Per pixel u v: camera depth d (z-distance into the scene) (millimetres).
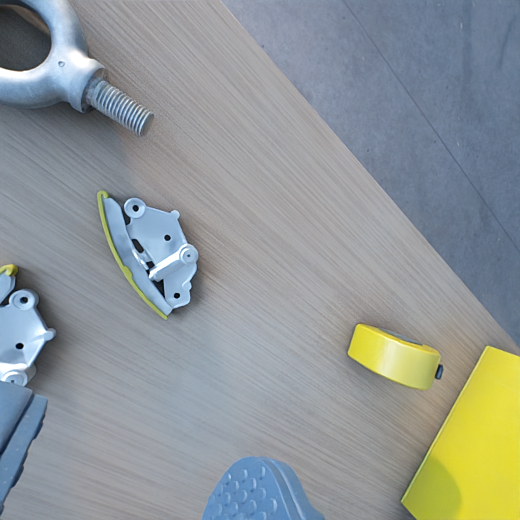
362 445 359
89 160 227
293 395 316
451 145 1496
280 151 280
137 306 251
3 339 215
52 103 203
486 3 1470
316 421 331
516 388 367
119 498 264
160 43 234
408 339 303
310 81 1192
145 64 233
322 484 344
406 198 1433
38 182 217
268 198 281
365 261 329
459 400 407
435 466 385
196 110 250
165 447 273
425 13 1349
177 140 247
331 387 332
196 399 279
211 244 267
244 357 291
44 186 219
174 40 238
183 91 244
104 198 225
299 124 283
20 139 211
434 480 377
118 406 255
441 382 396
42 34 208
